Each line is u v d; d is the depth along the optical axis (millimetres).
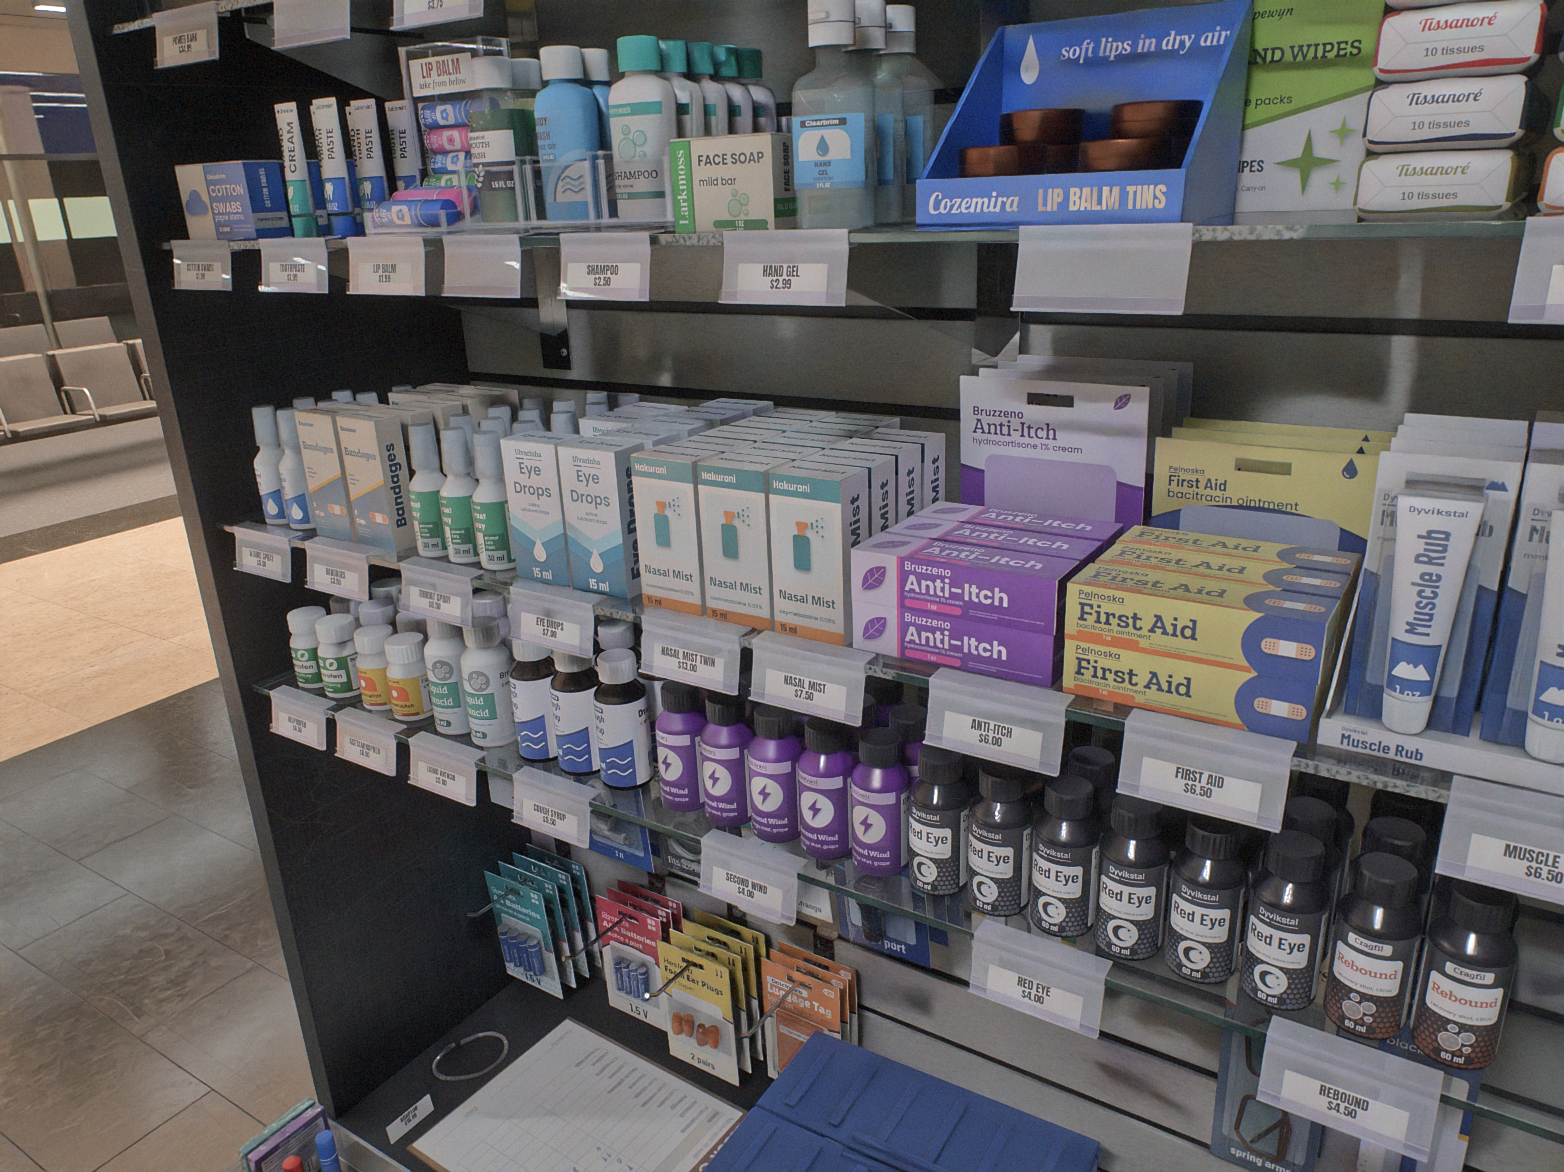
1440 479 512
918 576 608
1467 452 503
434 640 884
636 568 743
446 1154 1125
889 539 640
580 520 741
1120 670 560
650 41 612
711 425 787
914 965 1097
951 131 554
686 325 994
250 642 1011
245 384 969
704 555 689
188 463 938
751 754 722
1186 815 627
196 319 925
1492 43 405
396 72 894
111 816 3577
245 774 1053
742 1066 1186
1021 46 585
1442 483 502
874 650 640
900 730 703
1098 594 554
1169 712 553
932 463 710
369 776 1144
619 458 712
